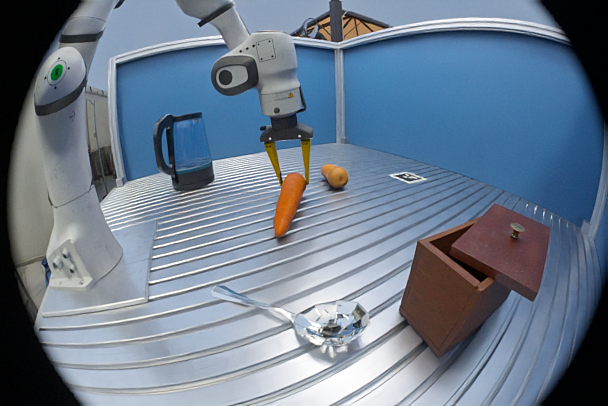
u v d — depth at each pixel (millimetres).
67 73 112
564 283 183
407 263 331
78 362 101
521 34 322
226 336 215
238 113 1053
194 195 630
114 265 286
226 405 135
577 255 229
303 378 172
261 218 484
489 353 161
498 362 136
